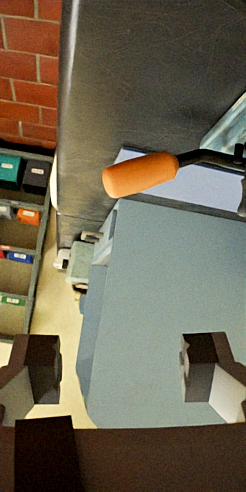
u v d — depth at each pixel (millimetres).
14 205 2776
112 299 555
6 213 2799
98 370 542
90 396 537
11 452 93
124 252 564
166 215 579
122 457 94
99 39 227
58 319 3065
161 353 558
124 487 87
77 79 276
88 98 302
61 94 309
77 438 98
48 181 2873
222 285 582
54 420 102
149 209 576
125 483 88
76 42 233
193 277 576
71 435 97
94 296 902
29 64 1819
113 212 616
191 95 276
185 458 94
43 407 2976
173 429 102
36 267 2727
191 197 502
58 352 144
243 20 191
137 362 552
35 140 2787
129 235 568
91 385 539
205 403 561
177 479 89
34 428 99
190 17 196
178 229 580
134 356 552
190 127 326
